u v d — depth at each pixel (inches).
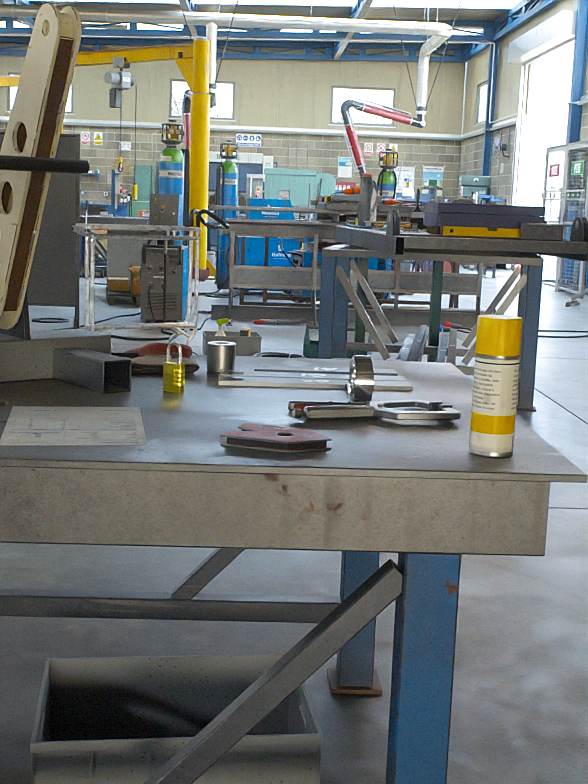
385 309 417.19
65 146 314.89
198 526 62.03
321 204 433.40
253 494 61.83
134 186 660.59
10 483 61.27
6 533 61.73
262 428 66.63
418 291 414.88
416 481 62.03
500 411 63.47
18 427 67.20
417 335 280.58
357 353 292.78
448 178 1070.94
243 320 414.12
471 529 62.59
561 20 672.60
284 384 85.78
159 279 378.70
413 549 62.67
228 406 76.77
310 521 62.20
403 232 247.69
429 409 77.06
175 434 67.04
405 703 64.18
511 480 60.60
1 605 100.65
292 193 895.55
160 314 380.67
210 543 62.22
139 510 61.77
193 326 297.68
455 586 63.12
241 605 101.41
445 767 64.92
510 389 63.44
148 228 283.34
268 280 412.88
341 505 62.11
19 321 83.84
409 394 84.47
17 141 79.04
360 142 1062.68
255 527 62.15
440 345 285.14
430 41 765.66
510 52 806.02
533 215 252.99
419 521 62.41
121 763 75.34
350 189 425.21
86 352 83.47
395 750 64.72
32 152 75.75
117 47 1041.82
